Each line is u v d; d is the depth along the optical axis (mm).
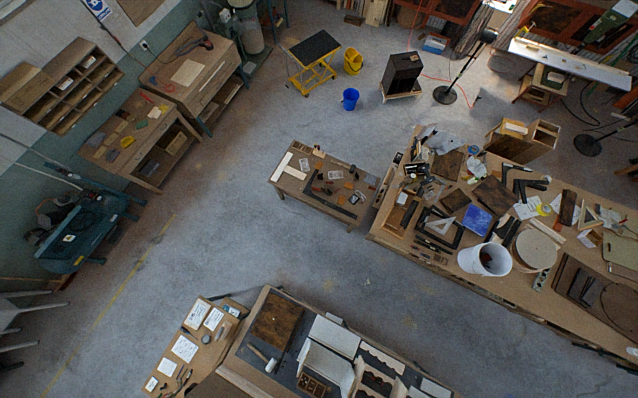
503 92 3986
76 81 2249
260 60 4155
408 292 2977
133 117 2819
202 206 3364
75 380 2697
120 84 2803
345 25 4529
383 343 2797
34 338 2837
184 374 2053
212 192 3433
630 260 2379
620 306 2232
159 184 3479
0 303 2399
